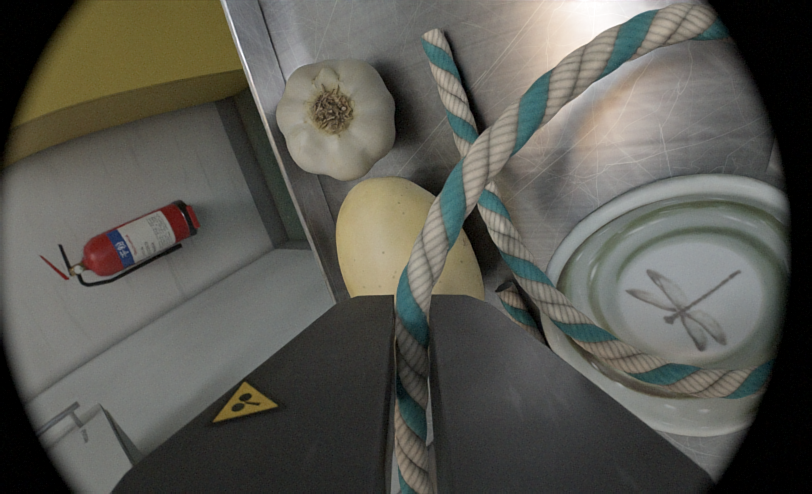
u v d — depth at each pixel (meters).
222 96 1.431
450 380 0.059
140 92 0.901
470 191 0.077
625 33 0.066
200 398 0.772
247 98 1.494
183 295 1.408
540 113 0.073
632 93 0.097
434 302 0.087
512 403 0.053
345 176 0.140
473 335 0.072
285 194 1.649
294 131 0.134
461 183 0.077
